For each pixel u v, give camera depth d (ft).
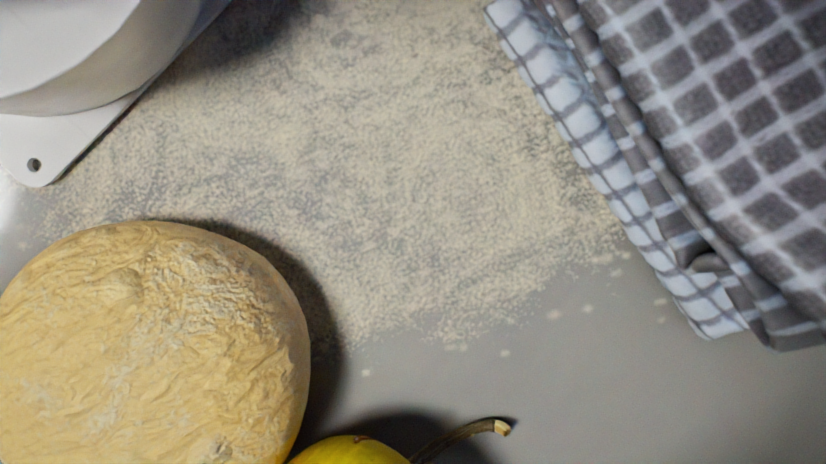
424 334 0.793
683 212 0.619
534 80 0.705
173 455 0.644
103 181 0.780
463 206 0.782
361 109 0.773
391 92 0.772
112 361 0.637
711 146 0.578
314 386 0.799
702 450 0.803
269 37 0.768
